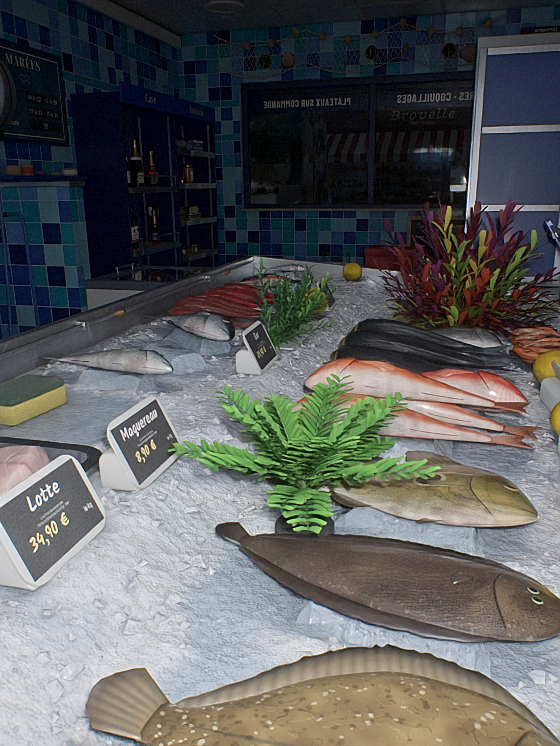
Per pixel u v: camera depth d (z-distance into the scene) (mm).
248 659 421
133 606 456
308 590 448
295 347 1083
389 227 1338
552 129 2467
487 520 523
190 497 595
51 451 624
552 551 540
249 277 1772
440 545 550
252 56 5272
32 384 787
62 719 366
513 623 401
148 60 4967
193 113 4978
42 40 3737
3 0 3409
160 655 418
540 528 568
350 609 426
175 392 829
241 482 660
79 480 507
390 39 4964
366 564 462
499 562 517
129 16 4567
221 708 345
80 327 1045
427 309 1357
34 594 434
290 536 523
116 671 405
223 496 619
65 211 3188
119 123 3993
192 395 817
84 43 4140
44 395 777
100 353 872
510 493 555
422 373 836
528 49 2423
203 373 938
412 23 4893
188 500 590
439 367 931
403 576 444
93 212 4209
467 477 583
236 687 364
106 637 428
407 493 563
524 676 403
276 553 492
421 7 4642
